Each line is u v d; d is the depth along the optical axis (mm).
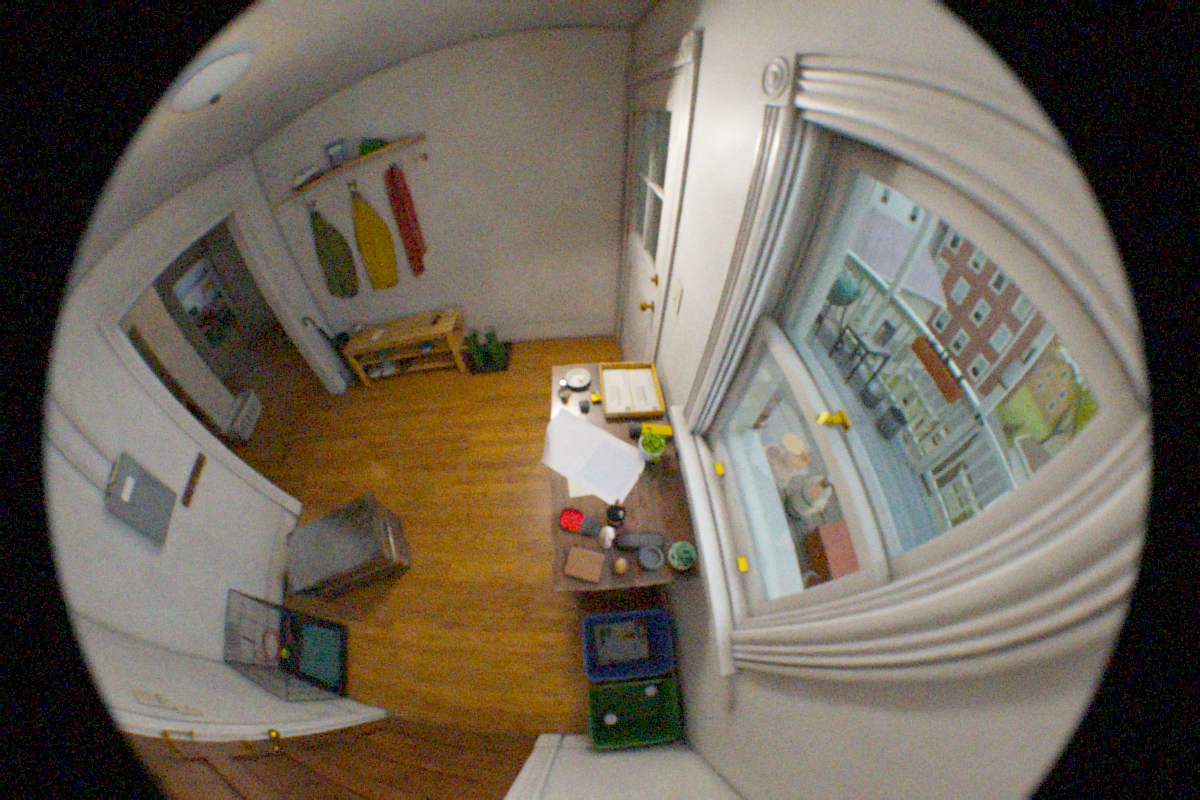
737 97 371
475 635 1478
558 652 1453
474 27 519
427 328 2160
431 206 1585
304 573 1242
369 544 1383
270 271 1289
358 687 1200
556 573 943
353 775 436
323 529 1400
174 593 472
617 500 902
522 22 569
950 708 104
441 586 1614
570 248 2036
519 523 1844
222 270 2165
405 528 1792
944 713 109
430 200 1546
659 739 986
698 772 686
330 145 887
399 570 1612
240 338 3506
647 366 1407
